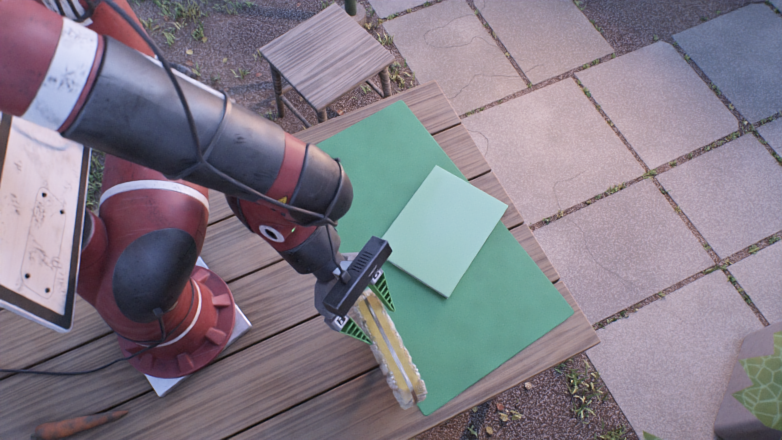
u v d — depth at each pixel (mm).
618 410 1658
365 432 938
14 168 536
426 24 2316
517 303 1029
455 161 1163
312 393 966
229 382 976
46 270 567
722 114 2105
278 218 665
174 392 970
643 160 2023
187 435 940
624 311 1780
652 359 1717
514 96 2156
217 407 958
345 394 965
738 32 2277
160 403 962
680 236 1892
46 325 561
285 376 979
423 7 2361
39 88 413
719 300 1795
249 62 2245
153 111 459
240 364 989
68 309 598
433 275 1044
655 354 1724
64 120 435
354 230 1097
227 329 990
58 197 608
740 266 1843
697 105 2124
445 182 1129
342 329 847
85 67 425
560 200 1957
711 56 2225
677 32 2284
